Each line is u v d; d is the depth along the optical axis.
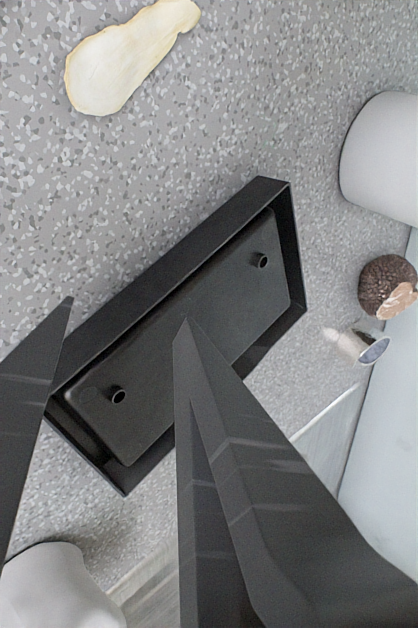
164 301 0.268
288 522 0.078
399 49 0.352
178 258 0.273
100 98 0.207
